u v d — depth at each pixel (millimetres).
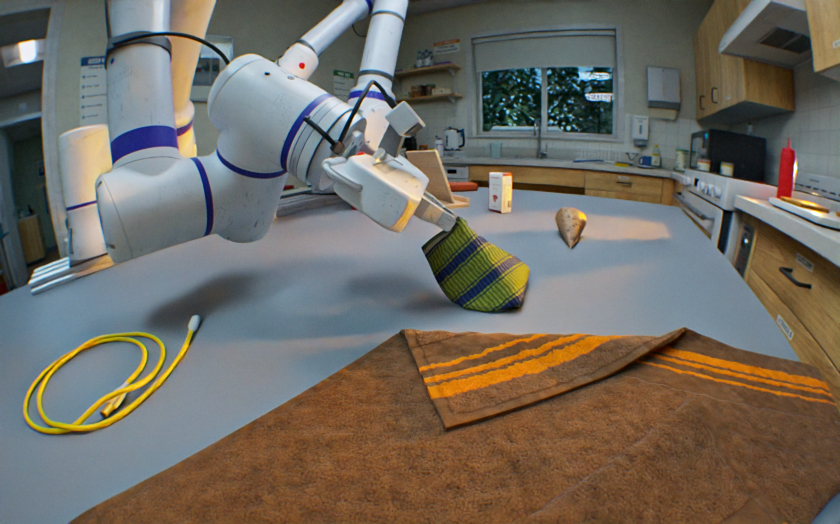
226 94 284
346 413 208
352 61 2915
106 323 308
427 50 3012
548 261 503
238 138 310
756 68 1031
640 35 2150
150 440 162
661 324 304
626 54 2276
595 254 531
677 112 2224
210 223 335
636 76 2303
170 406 198
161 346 267
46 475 96
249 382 239
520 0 2535
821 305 346
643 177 2078
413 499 147
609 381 226
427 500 146
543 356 255
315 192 1159
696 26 1857
